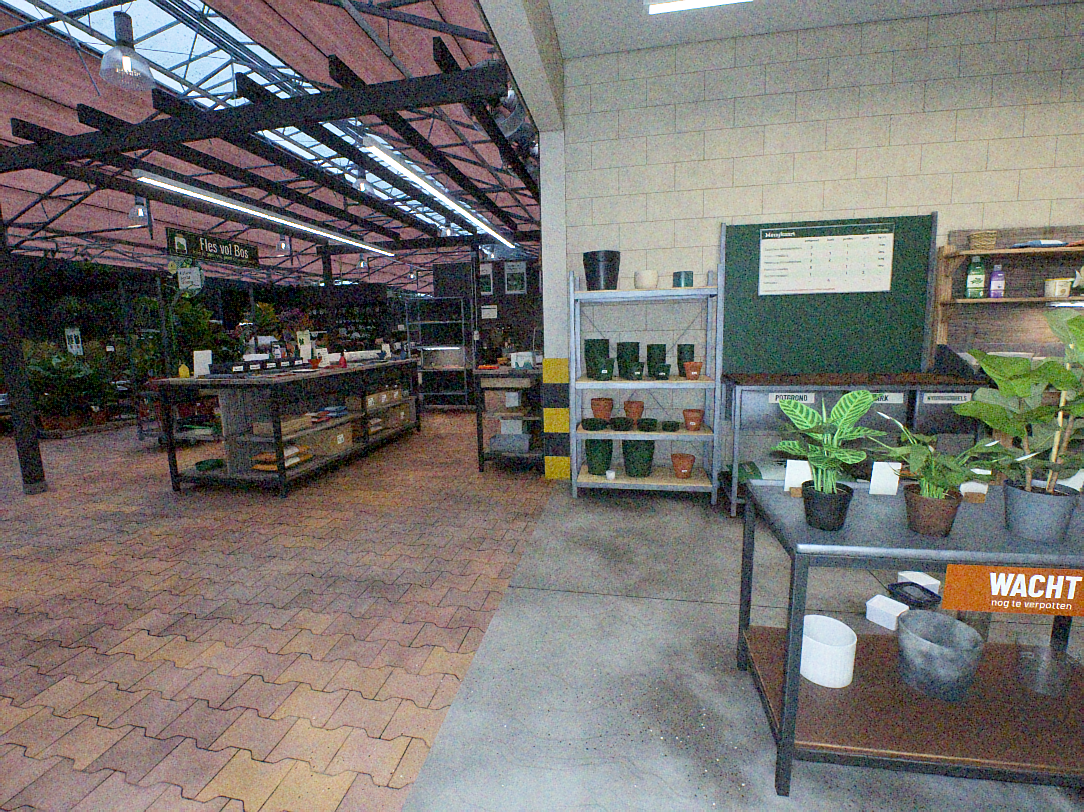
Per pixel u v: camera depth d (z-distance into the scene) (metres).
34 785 1.235
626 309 3.549
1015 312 3.022
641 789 1.219
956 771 1.086
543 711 1.491
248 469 3.828
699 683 1.589
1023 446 1.126
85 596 2.205
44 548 2.735
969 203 3.014
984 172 2.972
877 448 1.223
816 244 3.190
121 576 2.397
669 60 3.247
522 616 2.004
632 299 3.509
